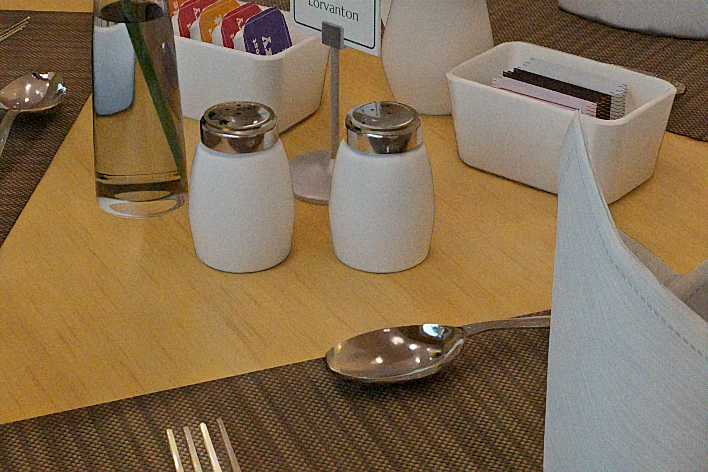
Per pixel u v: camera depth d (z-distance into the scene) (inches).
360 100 36.62
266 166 28.80
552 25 40.78
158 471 24.15
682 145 34.55
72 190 32.54
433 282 29.29
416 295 28.88
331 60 31.79
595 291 19.64
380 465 24.30
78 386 26.24
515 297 28.83
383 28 40.54
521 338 27.52
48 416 25.41
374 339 26.79
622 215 31.65
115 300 28.68
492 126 32.51
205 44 34.21
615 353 19.75
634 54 39.06
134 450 24.62
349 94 36.92
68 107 36.11
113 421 25.30
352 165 28.85
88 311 28.34
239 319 28.12
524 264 29.90
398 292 28.97
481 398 25.90
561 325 20.69
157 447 24.69
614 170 31.40
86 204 31.99
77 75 37.76
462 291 29.01
